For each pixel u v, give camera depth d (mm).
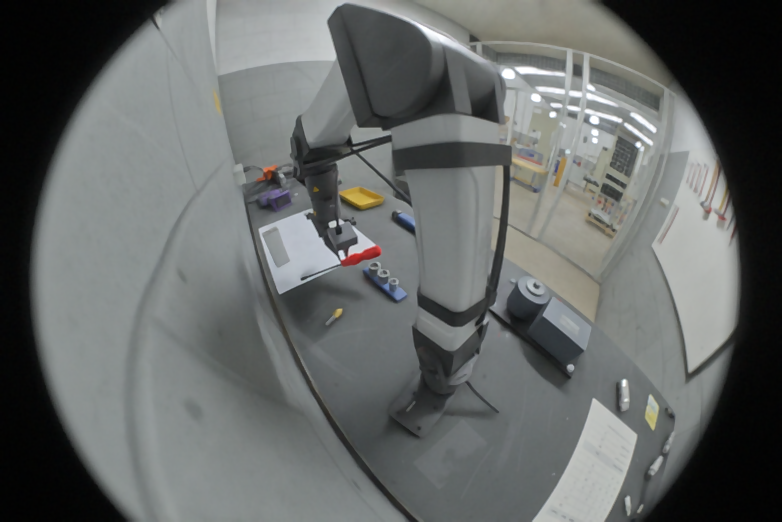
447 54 54
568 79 799
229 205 368
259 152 1221
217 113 484
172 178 91
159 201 70
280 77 898
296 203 838
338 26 62
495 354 327
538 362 303
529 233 2294
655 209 646
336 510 73
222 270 174
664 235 463
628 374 222
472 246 130
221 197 295
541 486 139
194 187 145
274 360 210
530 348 327
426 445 226
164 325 53
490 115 96
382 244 576
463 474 187
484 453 206
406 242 583
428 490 175
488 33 1063
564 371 272
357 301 426
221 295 144
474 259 138
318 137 210
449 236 131
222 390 74
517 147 5268
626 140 1379
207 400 57
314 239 604
